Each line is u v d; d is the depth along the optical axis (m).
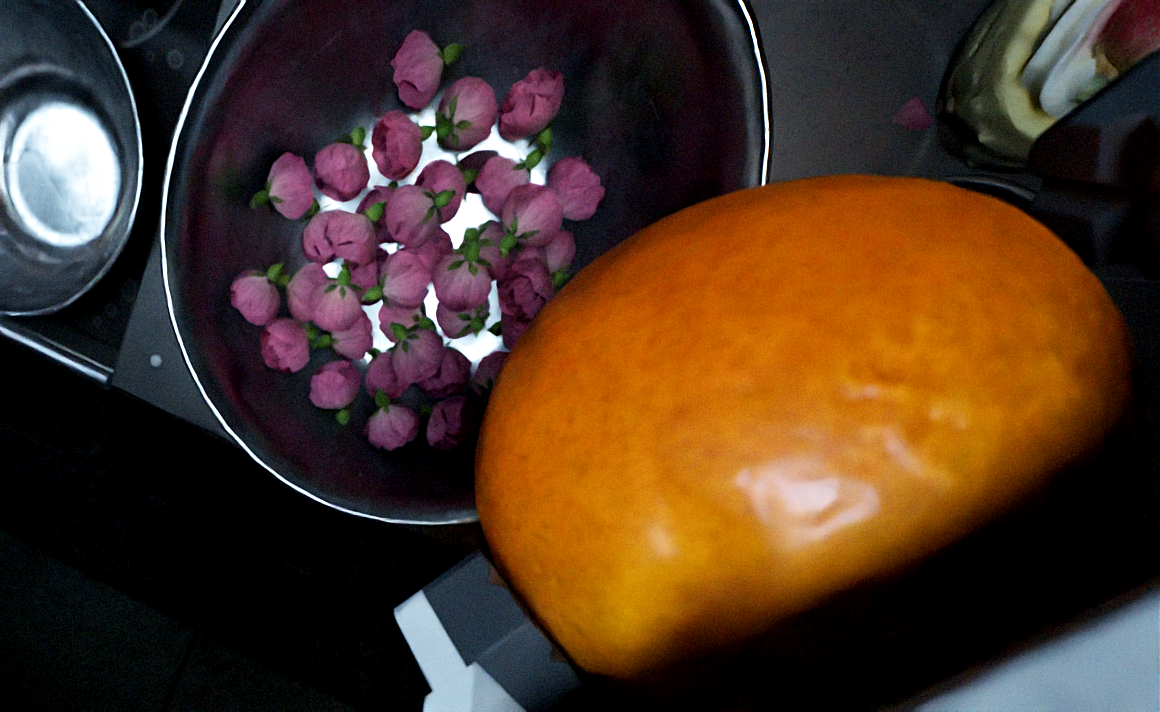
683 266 0.078
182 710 1.620
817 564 0.070
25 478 1.498
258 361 0.407
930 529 0.067
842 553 0.069
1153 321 0.340
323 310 0.372
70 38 0.429
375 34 0.346
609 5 0.307
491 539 0.104
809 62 0.334
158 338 0.455
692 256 0.078
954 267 0.068
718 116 0.297
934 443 0.065
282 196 0.369
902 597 0.073
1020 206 0.321
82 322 0.523
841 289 0.069
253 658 1.524
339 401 0.399
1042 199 0.081
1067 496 0.066
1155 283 0.335
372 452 0.411
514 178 0.351
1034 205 0.082
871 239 0.071
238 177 0.372
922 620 0.076
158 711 1.638
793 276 0.071
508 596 0.088
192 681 1.584
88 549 1.523
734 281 0.074
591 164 0.357
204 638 1.535
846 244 0.071
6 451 1.486
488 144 0.372
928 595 0.072
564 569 0.087
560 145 0.361
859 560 0.069
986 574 0.070
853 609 0.072
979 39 0.309
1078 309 0.069
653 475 0.076
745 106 0.284
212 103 0.334
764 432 0.070
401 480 0.395
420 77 0.338
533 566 0.093
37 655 1.667
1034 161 0.078
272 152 0.377
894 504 0.066
